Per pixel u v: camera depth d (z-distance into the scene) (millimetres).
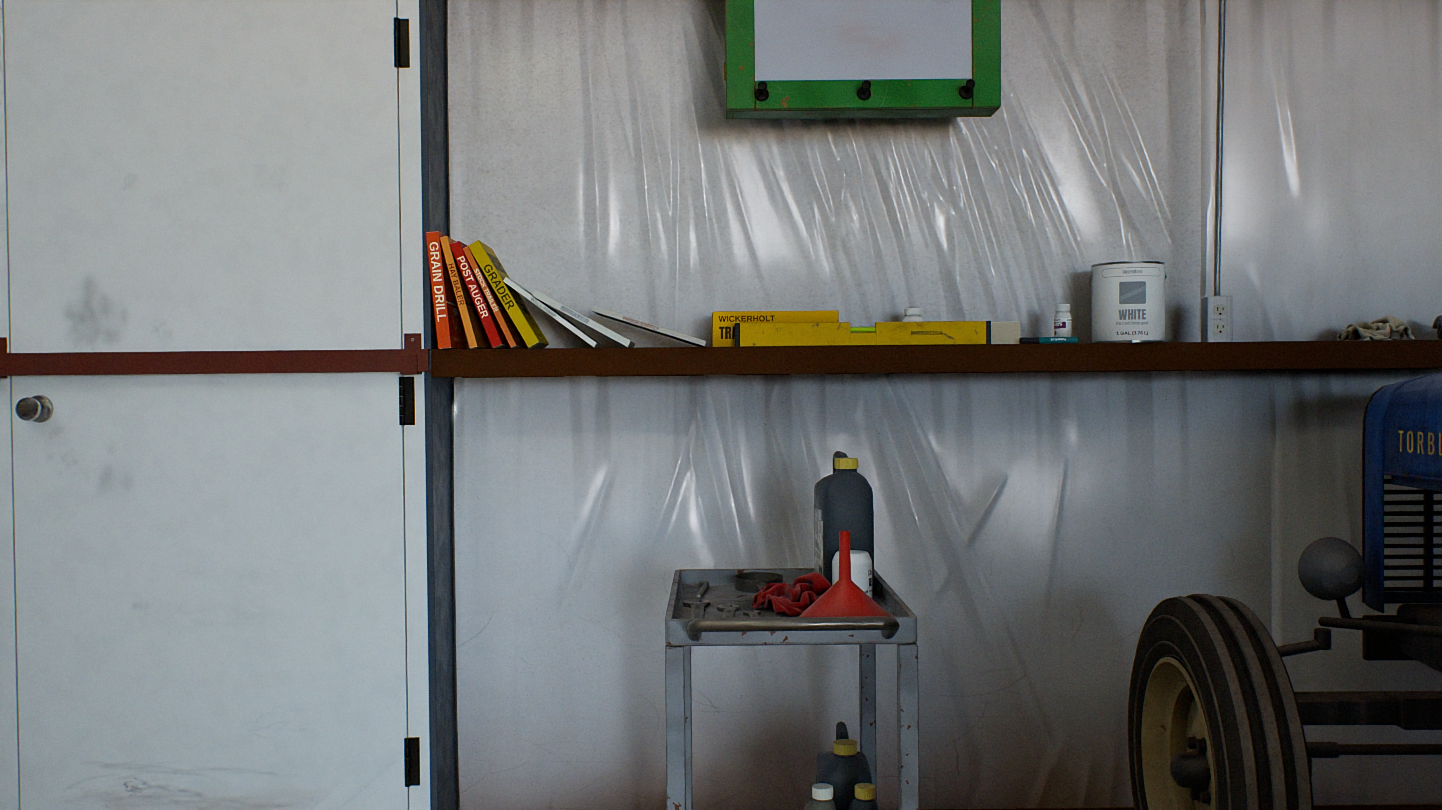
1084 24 3211
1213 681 2370
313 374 3021
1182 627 2522
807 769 3258
